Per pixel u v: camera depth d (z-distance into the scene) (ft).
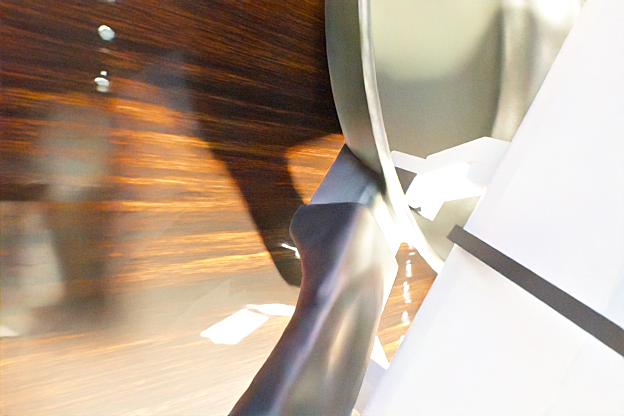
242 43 0.481
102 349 0.405
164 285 0.442
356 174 0.504
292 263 0.561
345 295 0.405
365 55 0.416
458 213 0.785
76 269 0.384
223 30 0.464
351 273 0.418
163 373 0.450
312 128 0.565
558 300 0.323
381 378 0.445
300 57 0.541
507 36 0.884
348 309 0.406
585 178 0.367
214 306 0.485
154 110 0.420
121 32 0.393
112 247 0.404
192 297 0.465
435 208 0.552
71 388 0.388
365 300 0.434
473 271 0.398
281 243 0.545
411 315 0.766
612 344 0.283
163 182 0.432
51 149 0.362
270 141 0.519
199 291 0.471
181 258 0.453
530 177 0.397
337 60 0.478
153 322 0.438
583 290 0.338
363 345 0.426
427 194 0.538
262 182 0.516
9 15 0.333
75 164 0.376
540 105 0.419
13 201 0.346
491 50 0.858
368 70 0.419
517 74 0.903
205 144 0.461
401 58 0.657
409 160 0.534
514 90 0.903
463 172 0.496
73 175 0.376
